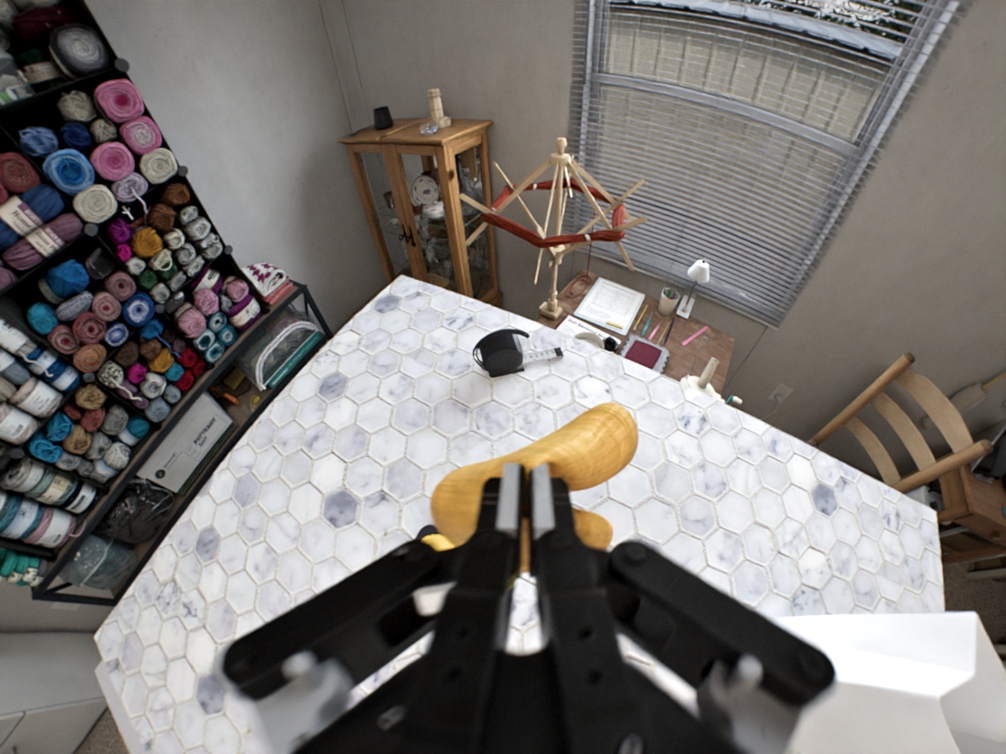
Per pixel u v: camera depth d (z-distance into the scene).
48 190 0.374
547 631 0.061
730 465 0.491
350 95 1.236
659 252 1.199
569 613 0.058
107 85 0.375
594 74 0.793
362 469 0.508
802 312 1.036
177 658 0.307
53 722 0.485
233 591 0.381
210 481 0.485
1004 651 0.598
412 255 1.518
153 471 0.839
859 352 0.973
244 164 1.018
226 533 0.433
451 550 0.087
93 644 0.795
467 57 0.926
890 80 0.454
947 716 0.128
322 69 1.057
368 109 1.273
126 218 0.679
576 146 1.056
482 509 0.104
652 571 0.071
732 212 0.927
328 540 0.441
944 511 0.702
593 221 0.944
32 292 0.484
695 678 0.057
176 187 0.643
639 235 1.191
